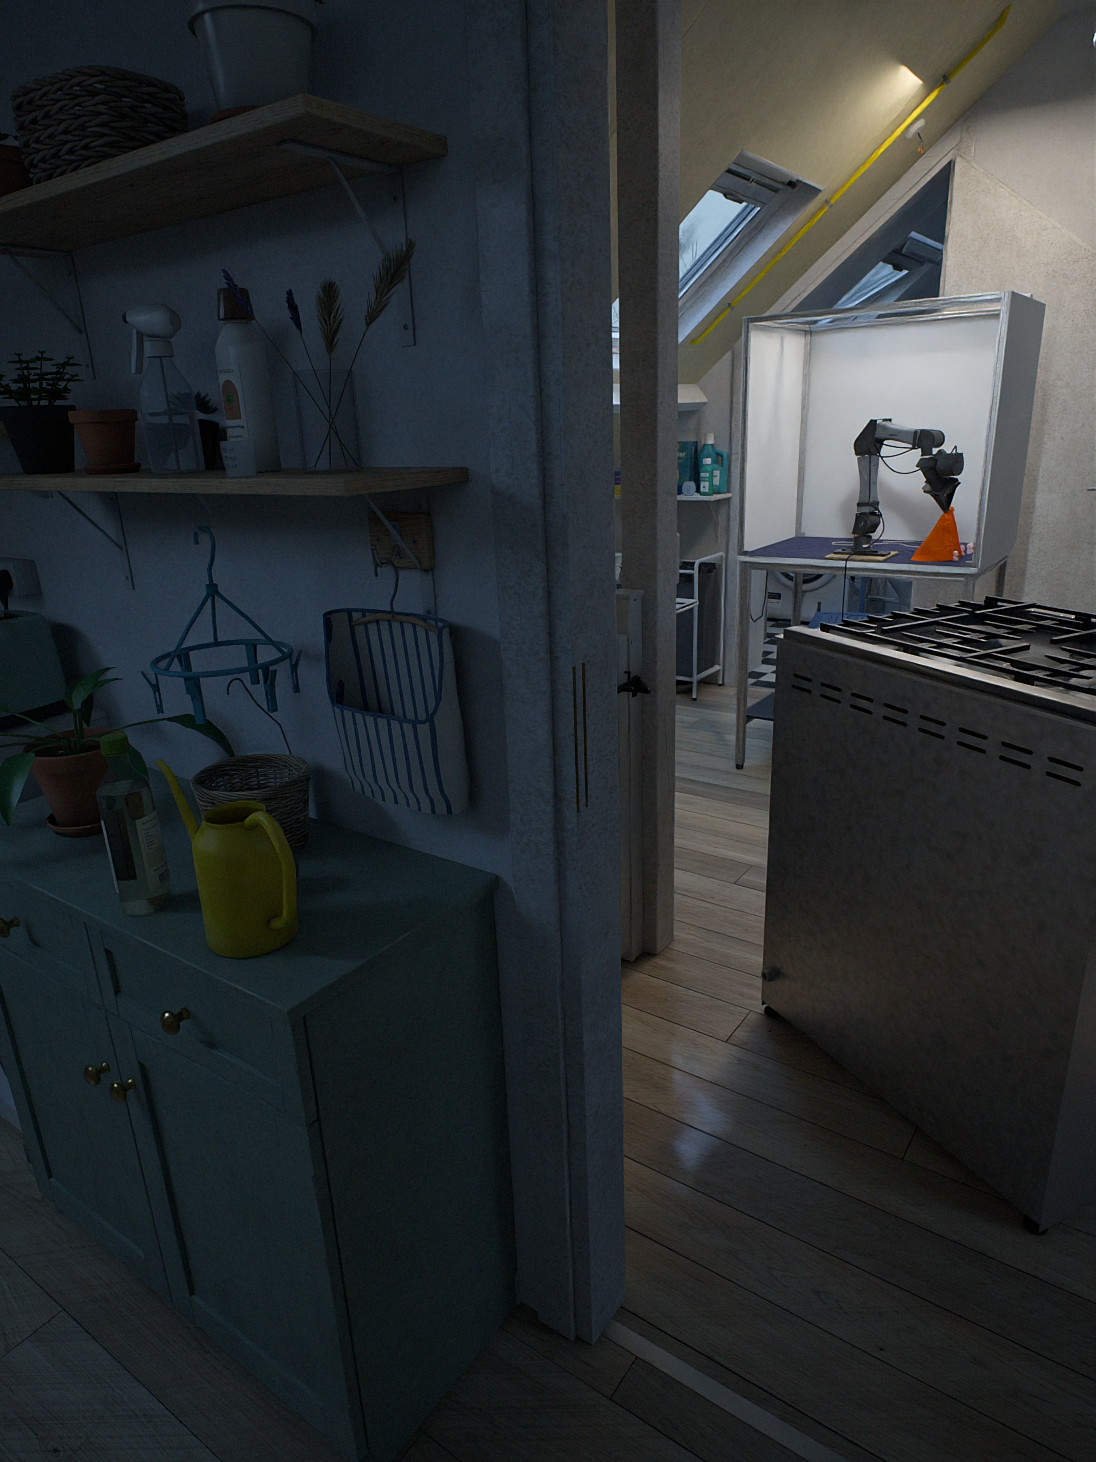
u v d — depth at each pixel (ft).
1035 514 12.342
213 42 3.025
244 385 3.715
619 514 16.554
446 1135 4.262
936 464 9.918
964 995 5.496
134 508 5.041
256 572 4.591
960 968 5.486
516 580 3.609
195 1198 4.392
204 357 4.353
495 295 3.293
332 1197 3.695
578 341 3.314
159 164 3.245
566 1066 4.320
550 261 3.177
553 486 3.435
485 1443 4.391
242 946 3.587
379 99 3.387
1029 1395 4.503
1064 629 6.096
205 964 3.587
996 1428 4.363
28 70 4.491
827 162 10.965
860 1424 4.405
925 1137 6.105
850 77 9.624
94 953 4.186
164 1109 4.301
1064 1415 4.408
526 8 2.969
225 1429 4.503
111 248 4.516
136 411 4.379
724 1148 6.085
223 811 3.690
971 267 12.109
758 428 11.475
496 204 3.187
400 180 3.420
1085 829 4.595
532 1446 4.370
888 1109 6.361
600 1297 4.809
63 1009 4.601
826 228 12.599
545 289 3.219
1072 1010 4.847
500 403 3.414
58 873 4.387
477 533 3.708
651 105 6.152
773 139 9.828
